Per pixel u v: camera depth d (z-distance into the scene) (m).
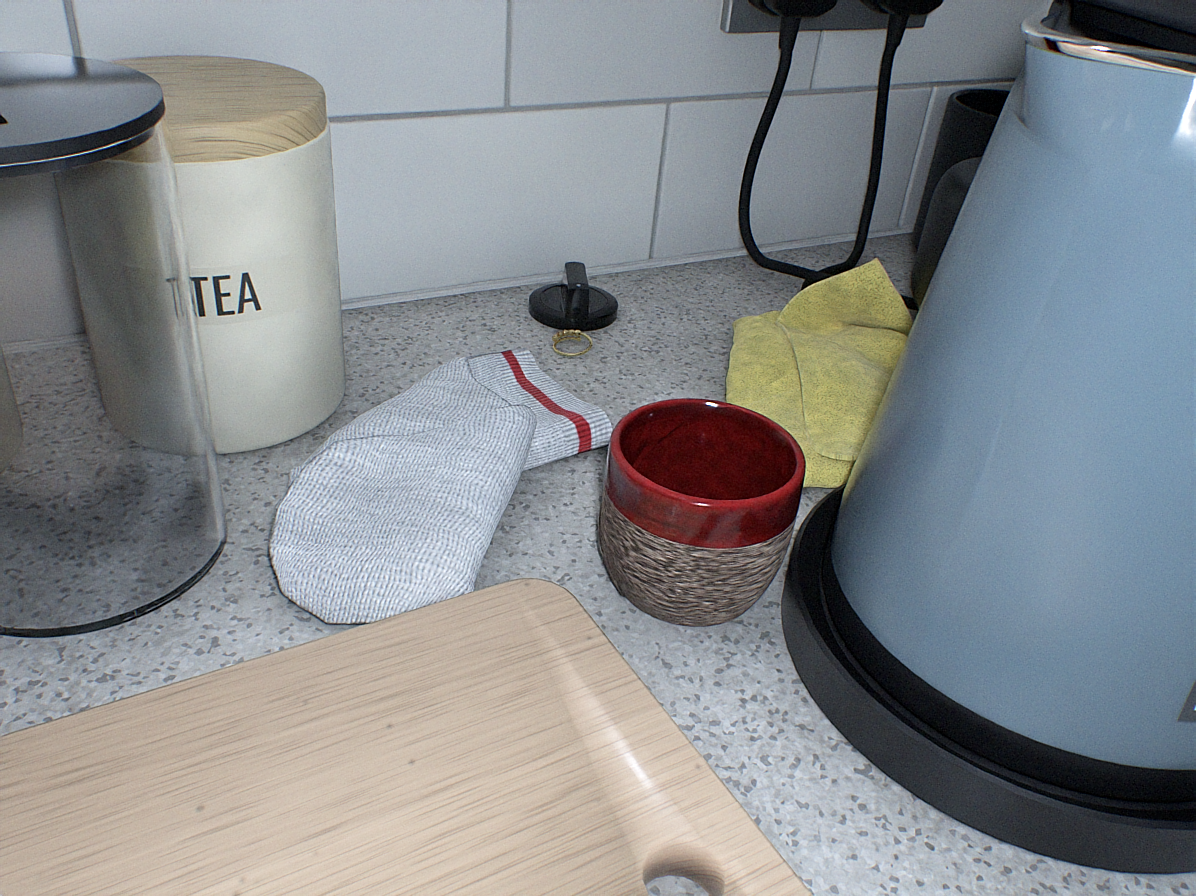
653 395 0.505
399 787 0.284
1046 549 0.272
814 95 0.627
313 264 0.417
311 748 0.292
